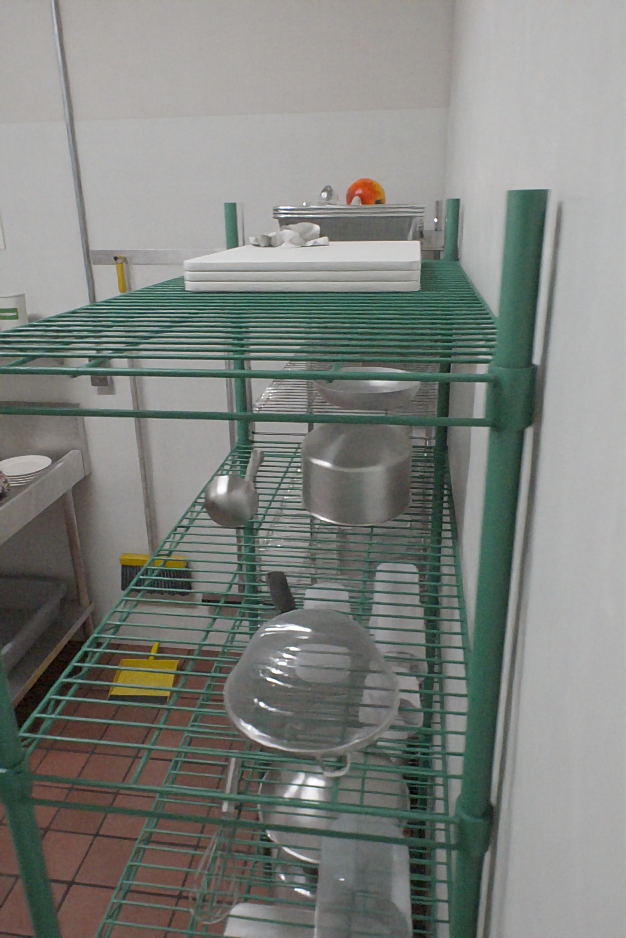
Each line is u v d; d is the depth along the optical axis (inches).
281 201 90.66
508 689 21.31
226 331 24.26
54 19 85.84
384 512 43.28
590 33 13.73
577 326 13.97
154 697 106.84
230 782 41.81
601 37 12.87
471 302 30.16
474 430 35.56
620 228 11.25
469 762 21.86
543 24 19.19
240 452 58.76
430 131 85.27
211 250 94.07
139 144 90.63
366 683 26.10
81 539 113.89
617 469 10.96
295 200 90.37
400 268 33.21
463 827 22.64
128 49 86.89
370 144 86.74
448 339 22.19
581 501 13.16
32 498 92.31
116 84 88.54
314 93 85.70
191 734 47.17
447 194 78.55
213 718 102.49
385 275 33.43
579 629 12.98
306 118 86.72
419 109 84.59
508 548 19.00
